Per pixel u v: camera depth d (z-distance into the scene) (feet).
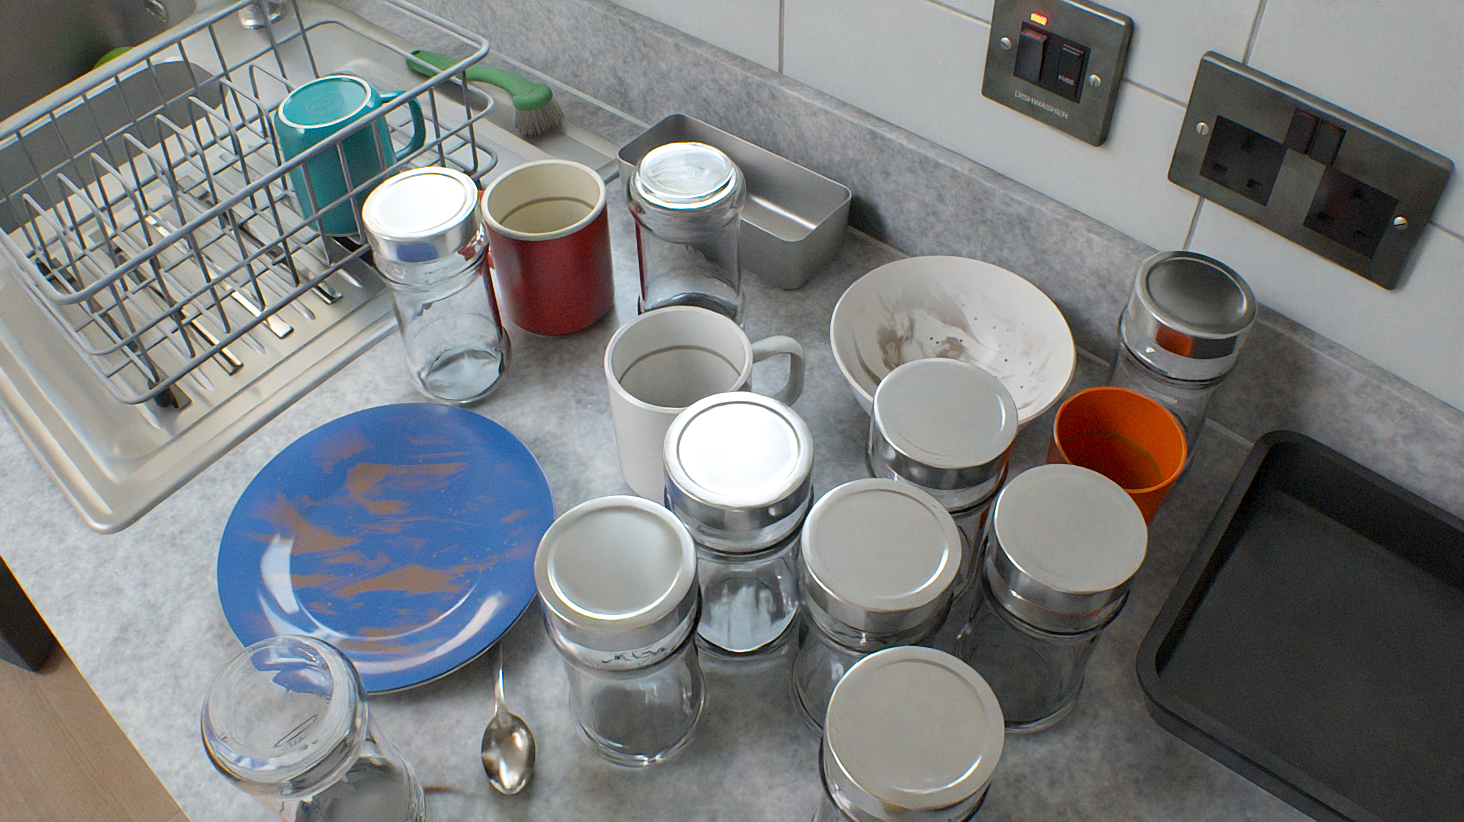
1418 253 1.787
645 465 2.071
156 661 1.938
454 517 2.121
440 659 1.871
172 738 1.835
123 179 2.423
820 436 2.291
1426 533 1.968
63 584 2.048
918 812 1.292
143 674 1.919
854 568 1.519
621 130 3.027
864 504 1.591
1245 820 1.716
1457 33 1.526
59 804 4.705
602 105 3.103
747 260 2.587
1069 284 2.356
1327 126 1.746
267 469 2.142
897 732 1.355
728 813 1.761
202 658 1.945
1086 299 2.348
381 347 2.480
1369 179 1.752
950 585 1.504
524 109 2.933
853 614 1.491
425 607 1.986
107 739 4.945
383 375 2.421
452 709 1.887
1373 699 1.843
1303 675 1.885
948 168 2.399
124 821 4.669
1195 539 2.102
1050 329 2.247
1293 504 2.135
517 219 2.495
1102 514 1.571
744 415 1.706
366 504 2.142
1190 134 1.954
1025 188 2.336
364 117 2.393
